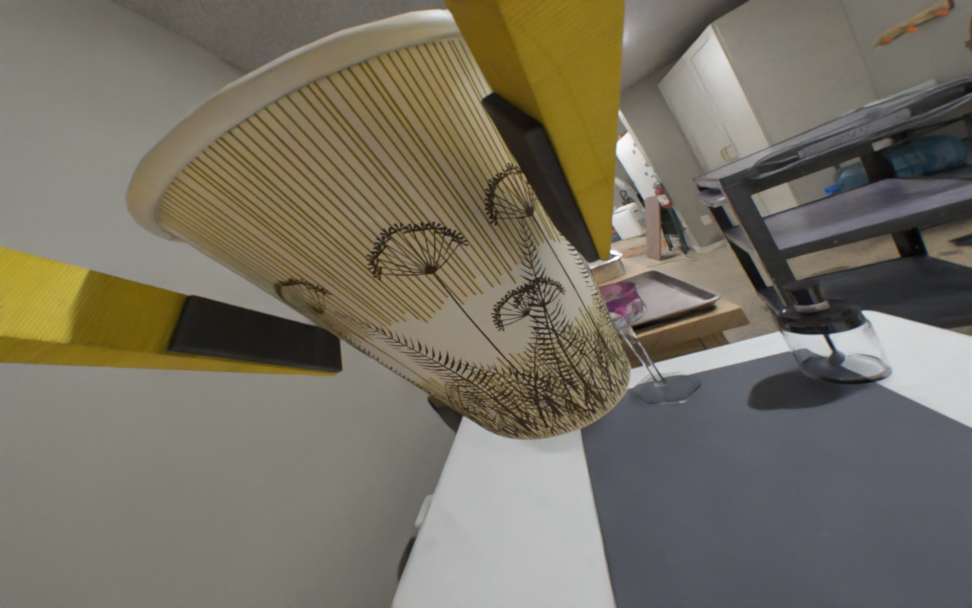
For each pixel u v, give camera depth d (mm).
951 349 296
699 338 557
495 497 368
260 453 377
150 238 417
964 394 255
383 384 619
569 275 68
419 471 566
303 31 867
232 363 55
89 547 245
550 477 361
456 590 285
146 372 334
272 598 313
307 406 462
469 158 50
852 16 1714
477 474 420
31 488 239
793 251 1054
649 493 288
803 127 1961
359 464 476
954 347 297
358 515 431
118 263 371
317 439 445
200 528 300
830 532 209
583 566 258
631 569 238
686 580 218
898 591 173
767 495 245
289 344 65
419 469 568
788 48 1831
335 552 382
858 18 1697
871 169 1299
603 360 79
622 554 250
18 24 438
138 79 558
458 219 52
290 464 398
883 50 1688
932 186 1032
